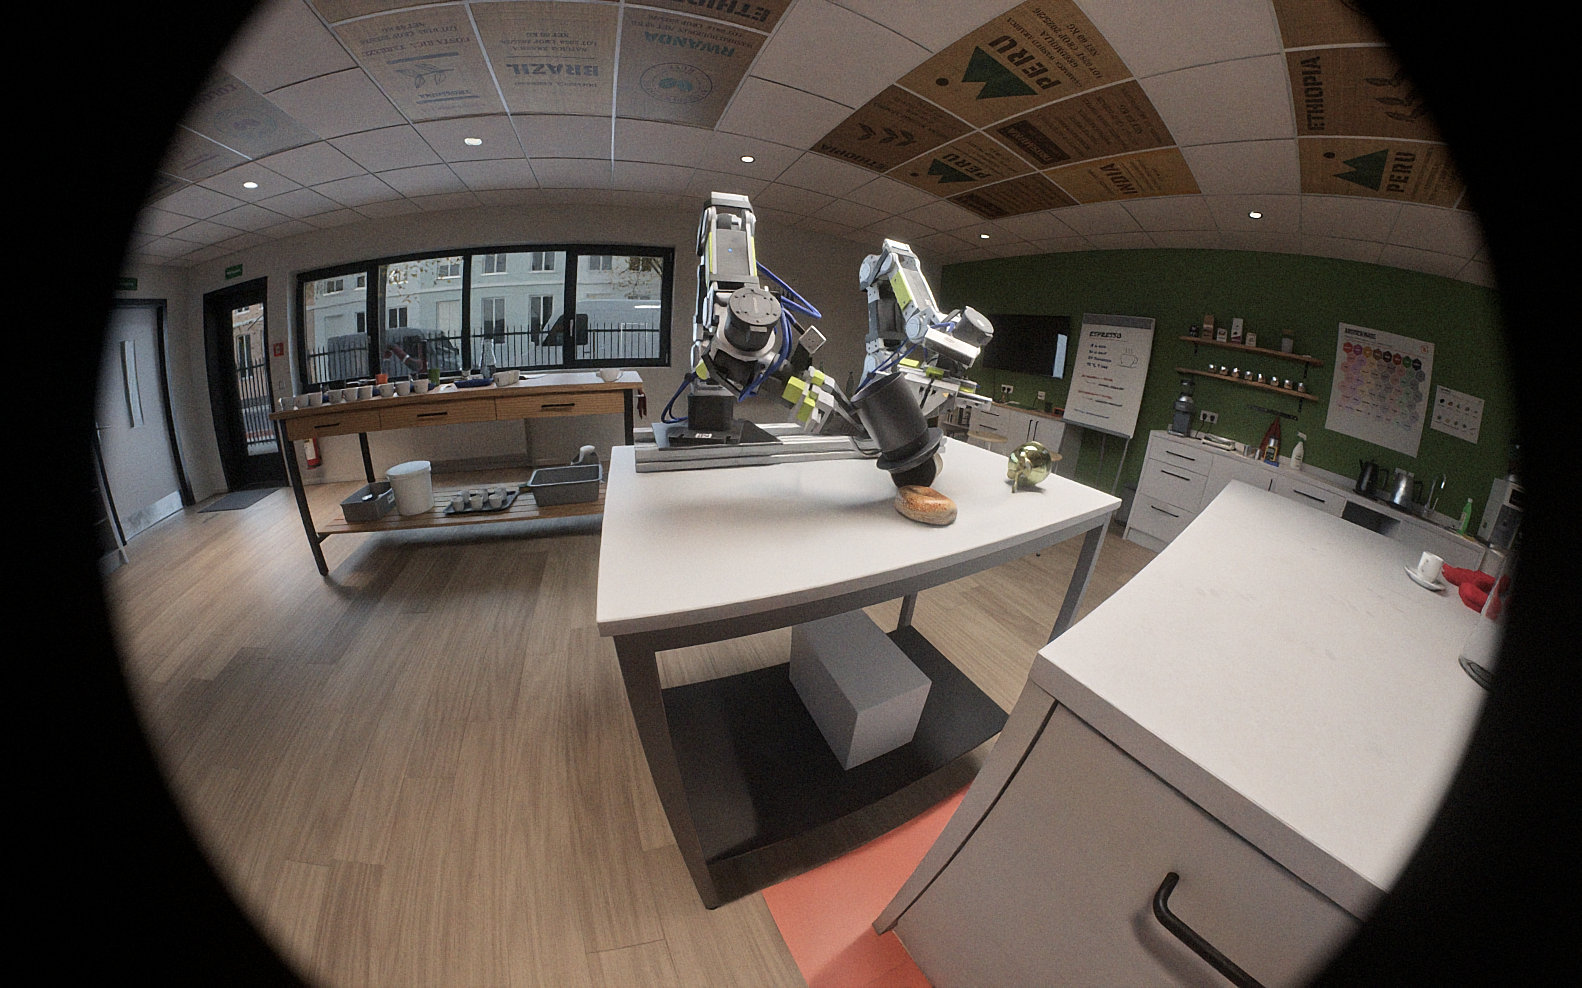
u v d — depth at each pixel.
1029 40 0.883
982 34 0.926
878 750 0.806
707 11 0.919
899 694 0.763
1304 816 0.076
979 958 0.287
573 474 2.289
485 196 2.278
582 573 1.835
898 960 0.456
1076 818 0.233
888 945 0.492
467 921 0.347
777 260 3.931
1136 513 2.496
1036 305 3.719
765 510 0.537
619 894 0.548
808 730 0.892
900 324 0.873
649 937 0.467
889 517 0.541
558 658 1.258
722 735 0.853
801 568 0.399
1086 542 0.719
